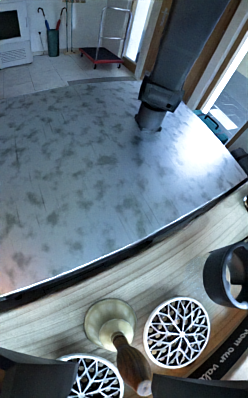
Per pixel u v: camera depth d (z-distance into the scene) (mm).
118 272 245
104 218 244
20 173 254
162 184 294
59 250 210
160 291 239
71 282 864
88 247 220
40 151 282
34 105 344
